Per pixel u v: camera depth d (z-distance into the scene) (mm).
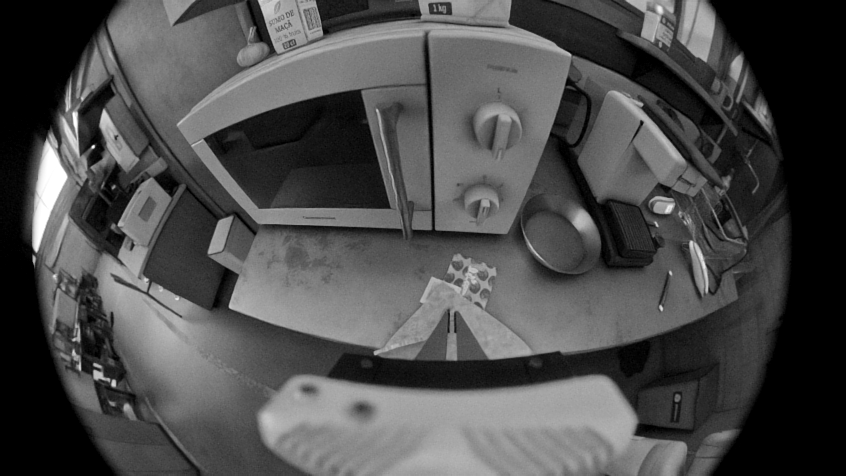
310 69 132
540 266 293
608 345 214
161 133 536
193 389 852
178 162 730
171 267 828
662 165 139
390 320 276
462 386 86
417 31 118
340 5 196
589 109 260
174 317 1173
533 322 254
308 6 133
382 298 293
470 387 85
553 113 142
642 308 225
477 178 224
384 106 127
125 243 737
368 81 144
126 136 355
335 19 220
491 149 166
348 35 147
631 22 144
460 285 291
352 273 316
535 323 252
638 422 510
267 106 160
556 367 84
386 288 300
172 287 823
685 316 184
